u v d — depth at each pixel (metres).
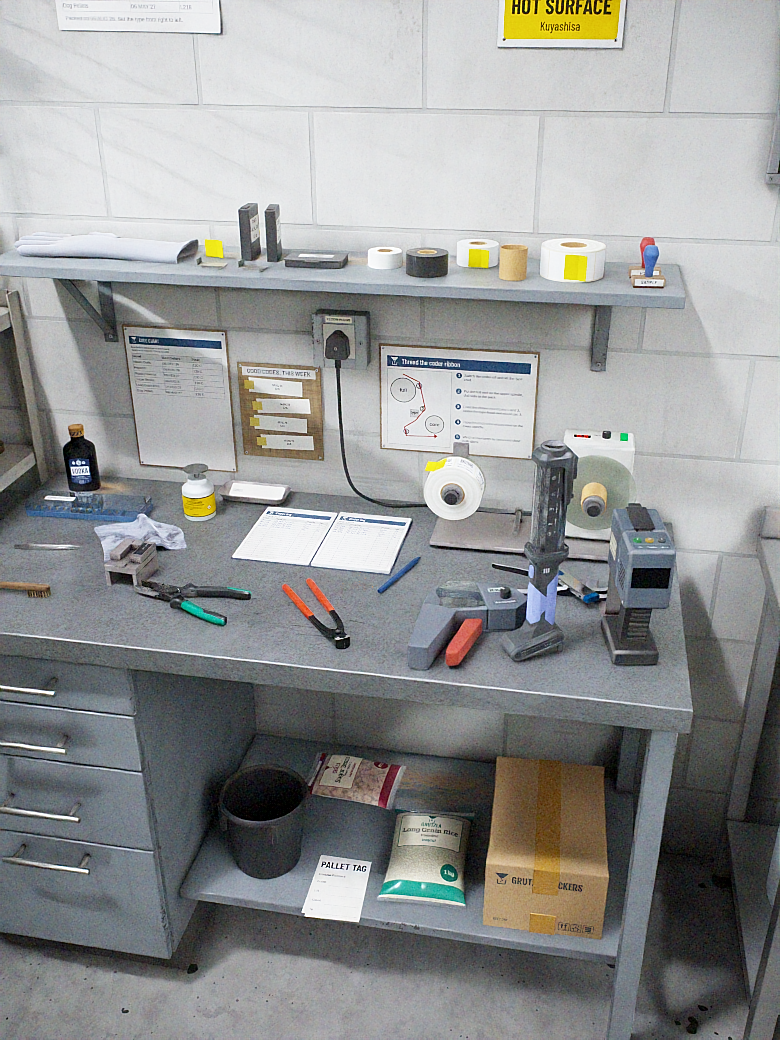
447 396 1.949
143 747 1.767
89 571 1.816
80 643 1.620
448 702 1.535
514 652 1.556
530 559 1.503
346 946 2.132
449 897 1.929
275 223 1.750
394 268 1.738
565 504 1.467
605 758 2.271
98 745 1.757
